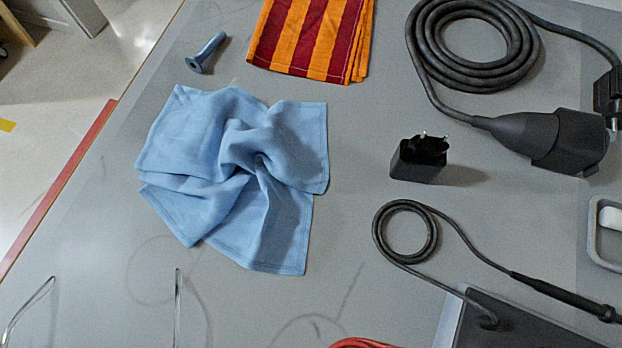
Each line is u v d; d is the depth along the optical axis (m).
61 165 1.344
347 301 0.321
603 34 0.454
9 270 0.329
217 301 0.319
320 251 0.338
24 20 1.619
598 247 0.341
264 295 0.322
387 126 0.395
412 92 0.414
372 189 0.364
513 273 0.324
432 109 0.404
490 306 0.283
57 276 0.326
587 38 0.438
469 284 0.298
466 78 0.401
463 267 0.334
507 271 0.327
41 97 1.465
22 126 1.409
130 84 0.414
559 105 0.409
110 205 0.354
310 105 0.403
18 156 1.356
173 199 0.356
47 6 1.474
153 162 0.362
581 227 0.351
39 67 1.526
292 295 0.322
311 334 0.309
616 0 0.541
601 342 0.279
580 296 0.315
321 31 0.437
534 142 0.346
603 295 0.326
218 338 0.307
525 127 0.346
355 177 0.370
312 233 0.345
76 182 0.363
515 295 0.325
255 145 0.327
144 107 0.400
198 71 0.416
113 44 1.582
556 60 0.436
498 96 0.413
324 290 0.324
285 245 0.338
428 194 0.363
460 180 0.370
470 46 0.443
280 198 0.347
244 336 0.308
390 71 0.425
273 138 0.324
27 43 1.553
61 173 1.330
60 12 1.463
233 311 0.316
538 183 0.370
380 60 0.432
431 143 0.312
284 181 0.342
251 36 0.444
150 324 0.311
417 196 0.362
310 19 0.445
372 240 0.343
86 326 0.310
